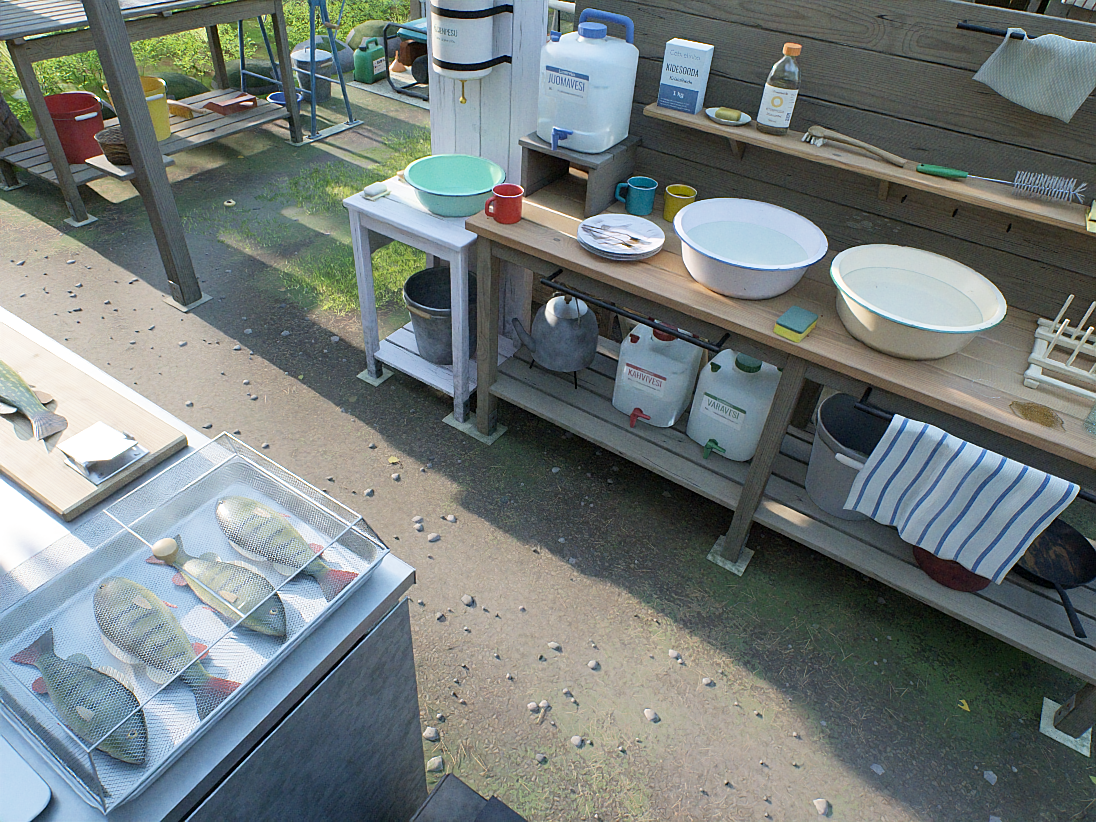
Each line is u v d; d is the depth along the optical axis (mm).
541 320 2294
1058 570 1929
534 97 2184
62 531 1063
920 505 1608
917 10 1620
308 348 2856
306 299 3118
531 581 2082
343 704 1019
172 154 3778
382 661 1068
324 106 4906
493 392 2384
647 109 1963
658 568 2141
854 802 1669
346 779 1127
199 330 2905
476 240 2162
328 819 1130
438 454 2450
